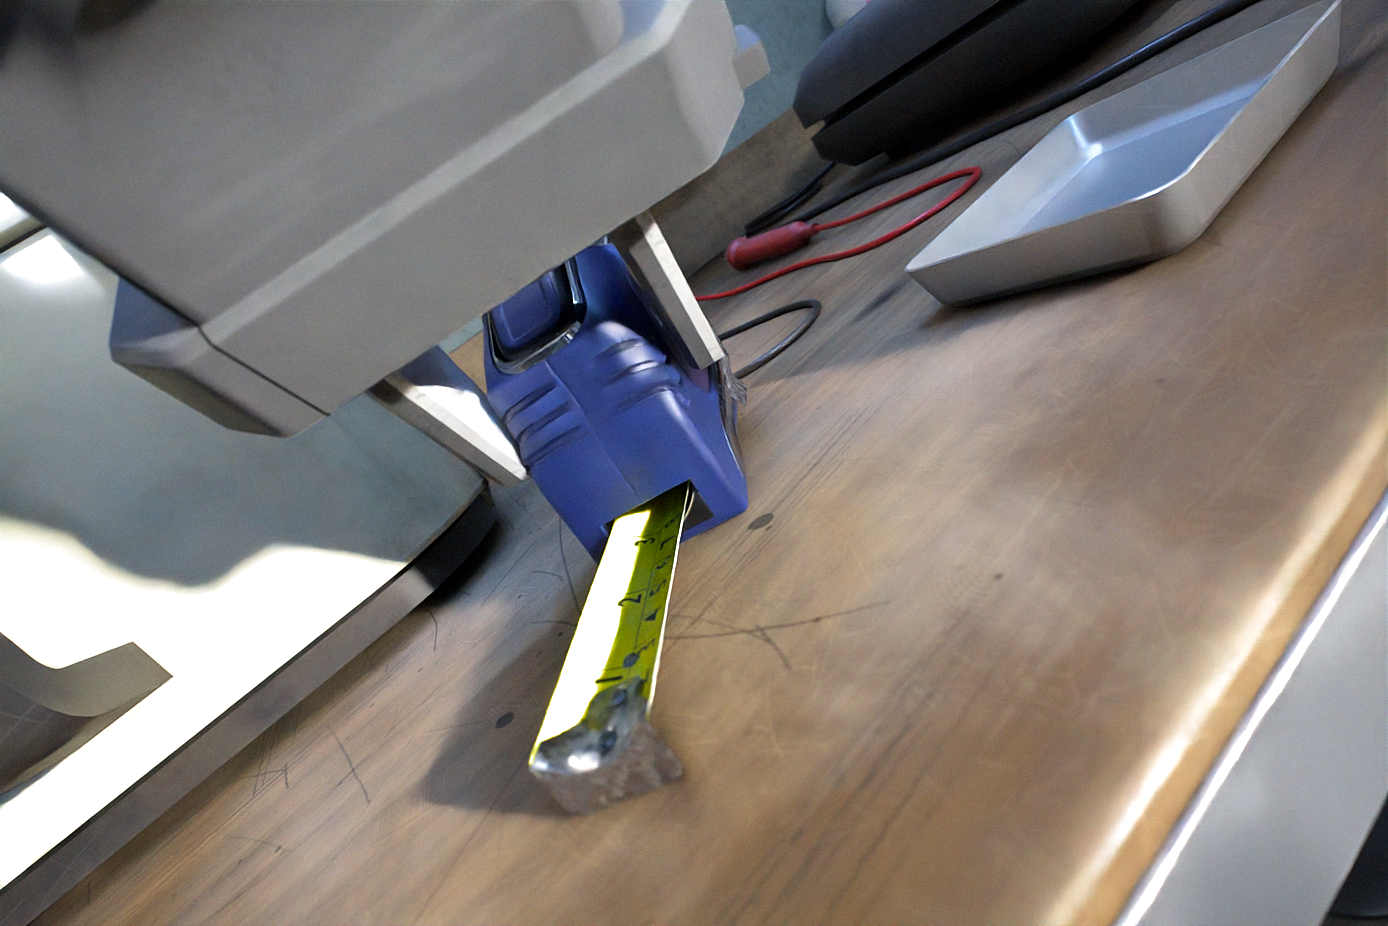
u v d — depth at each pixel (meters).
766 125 0.742
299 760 0.225
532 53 0.101
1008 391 0.151
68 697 0.179
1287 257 0.131
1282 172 0.159
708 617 0.148
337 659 0.253
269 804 0.209
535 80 0.104
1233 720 0.076
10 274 0.205
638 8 0.109
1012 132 0.365
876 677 0.105
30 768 0.180
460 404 0.165
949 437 0.150
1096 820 0.071
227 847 0.201
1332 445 0.091
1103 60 0.378
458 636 0.232
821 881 0.083
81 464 0.215
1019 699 0.088
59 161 0.090
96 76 0.084
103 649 0.221
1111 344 0.142
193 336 0.111
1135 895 0.069
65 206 0.093
